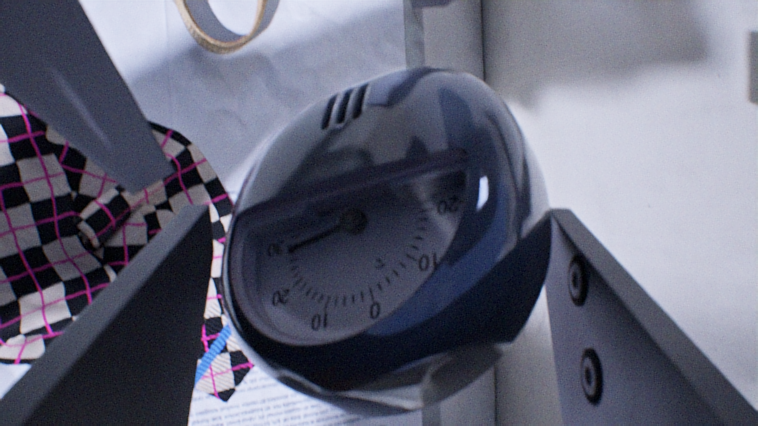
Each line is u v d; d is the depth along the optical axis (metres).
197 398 0.357
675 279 0.287
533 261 0.094
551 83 0.361
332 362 0.089
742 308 0.256
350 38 0.384
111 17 0.329
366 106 0.110
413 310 0.085
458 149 0.095
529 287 0.095
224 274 0.111
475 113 0.098
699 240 0.273
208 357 0.354
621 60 0.308
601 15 0.319
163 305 0.086
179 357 0.093
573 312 0.094
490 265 0.086
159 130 0.339
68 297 0.314
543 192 0.104
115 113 0.066
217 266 0.354
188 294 0.097
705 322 0.273
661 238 0.293
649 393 0.067
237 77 0.357
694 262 0.276
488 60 0.422
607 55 0.317
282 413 0.378
